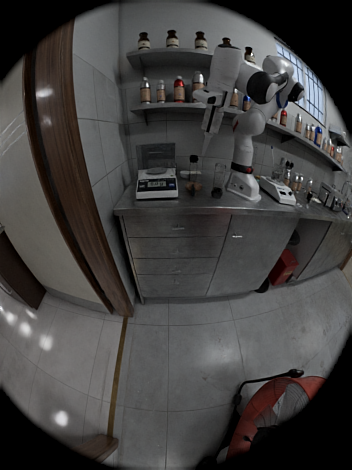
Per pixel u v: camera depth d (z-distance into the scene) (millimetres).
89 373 663
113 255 719
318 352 421
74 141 336
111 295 819
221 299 1105
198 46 391
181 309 1075
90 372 671
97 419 411
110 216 683
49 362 639
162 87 571
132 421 442
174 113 772
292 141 718
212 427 372
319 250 693
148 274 852
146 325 983
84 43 198
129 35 404
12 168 342
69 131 302
